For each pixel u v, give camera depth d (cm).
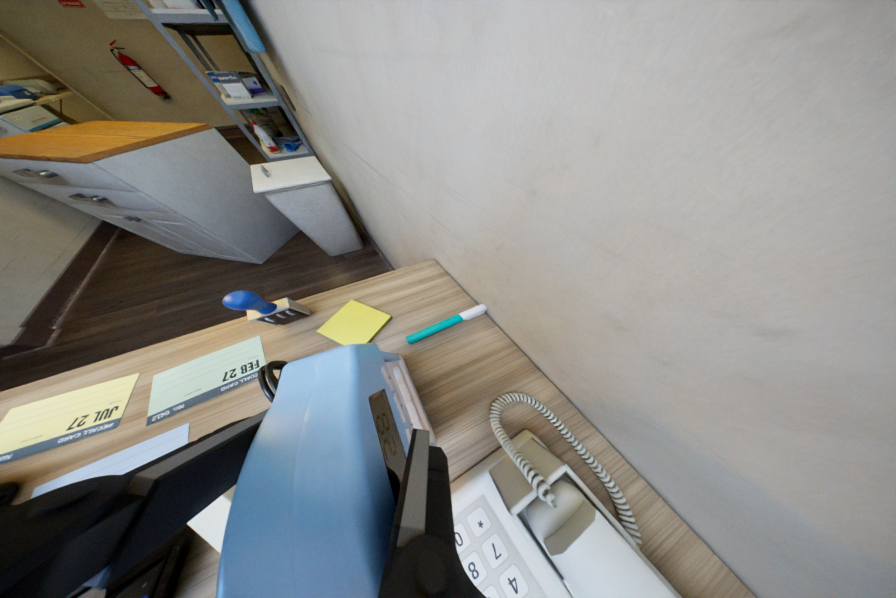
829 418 6.4
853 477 6.6
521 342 23.1
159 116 281.4
